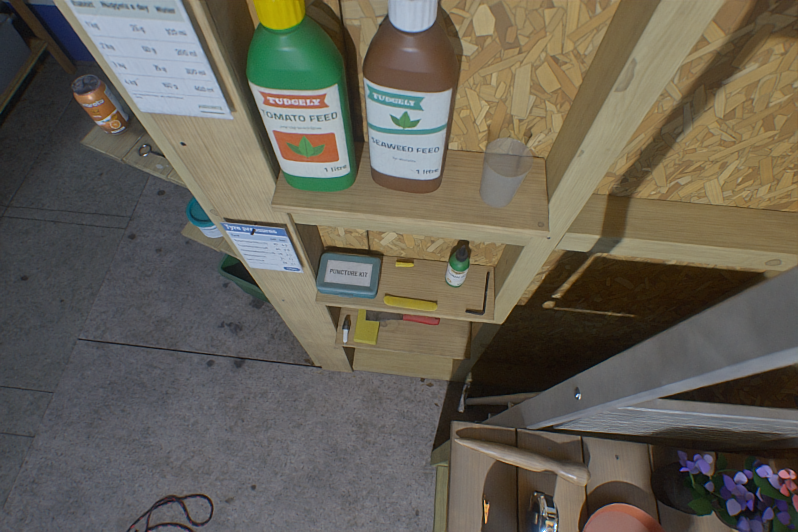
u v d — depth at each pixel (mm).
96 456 1453
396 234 813
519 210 543
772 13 385
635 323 1072
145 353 1609
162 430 1490
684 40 340
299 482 1419
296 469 1436
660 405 520
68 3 344
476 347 1152
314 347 1303
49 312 1682
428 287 860
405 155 487
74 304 1697
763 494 526
